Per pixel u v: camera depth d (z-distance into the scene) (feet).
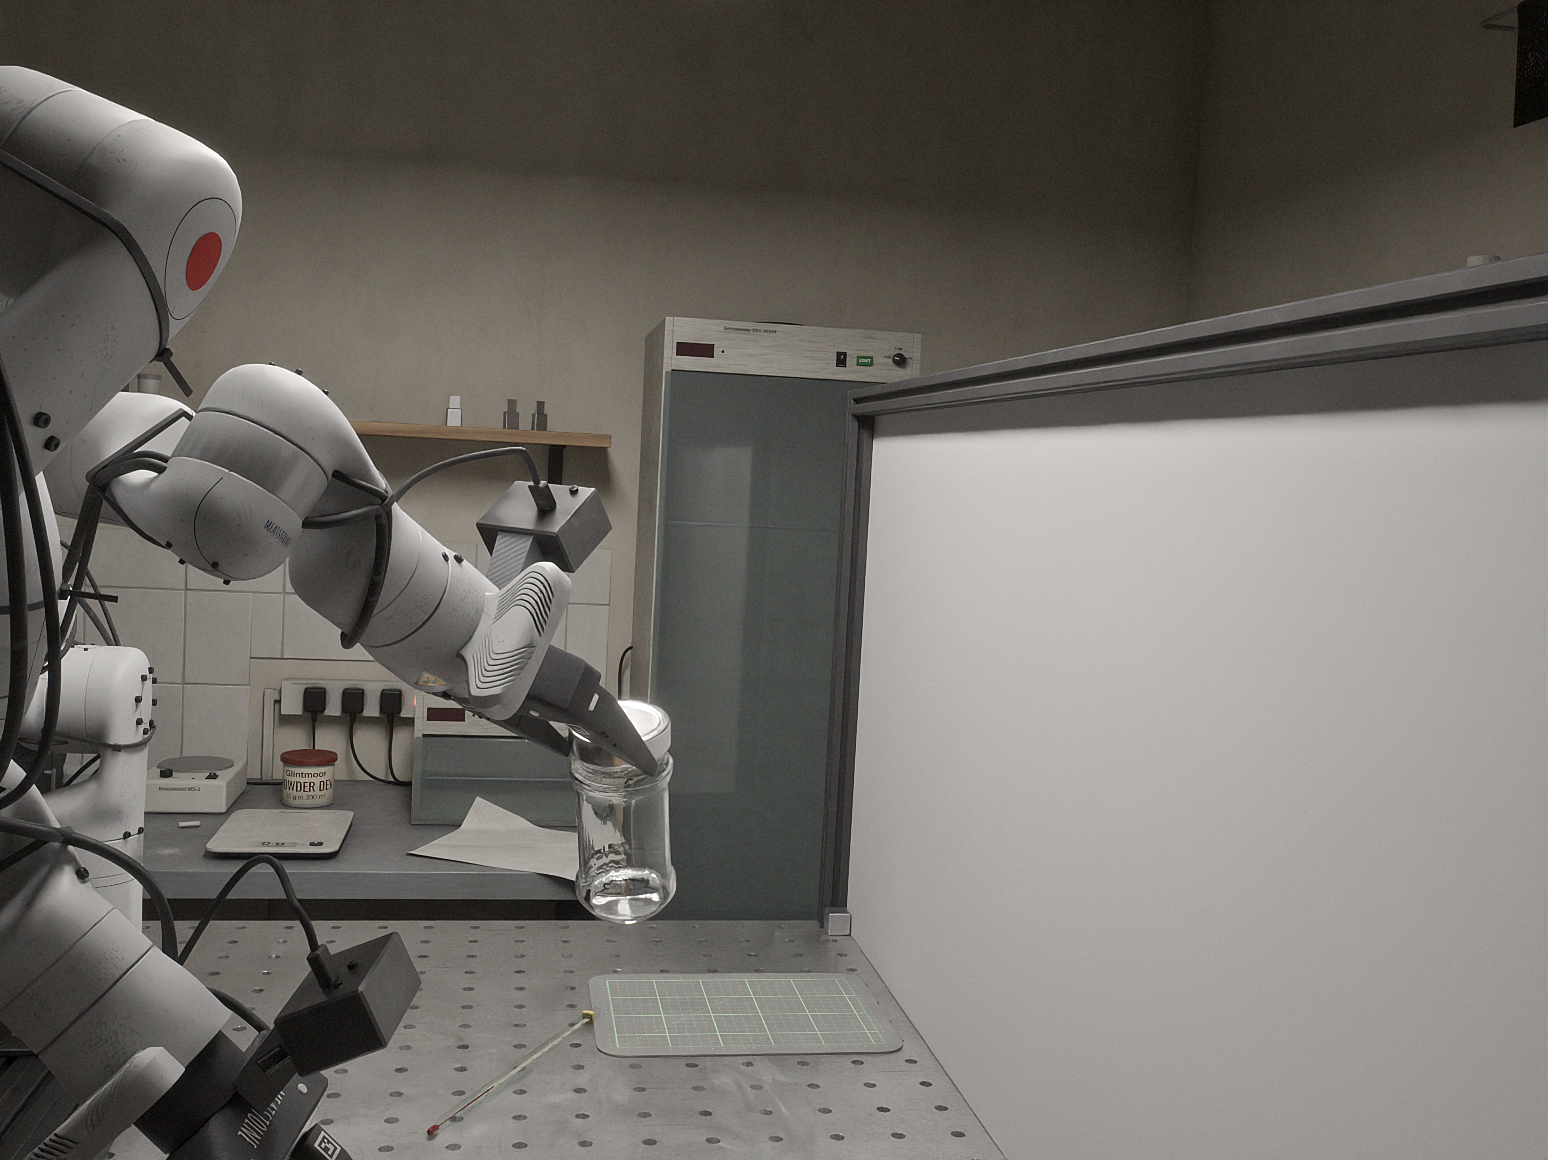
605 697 2.913
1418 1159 2.204
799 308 8.213
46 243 1.882
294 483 2.293
